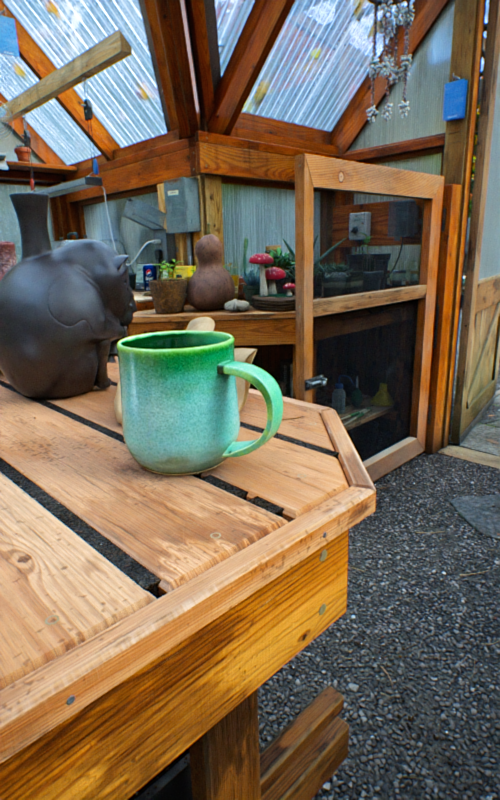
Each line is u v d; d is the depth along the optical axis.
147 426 0.344
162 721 0.252
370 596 1.431
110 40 1.749
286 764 0.392
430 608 1.375
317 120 2.451
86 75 1.939
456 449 2.424
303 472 0.360
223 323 1.697
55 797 0.215
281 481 0.347
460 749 0.992
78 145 2.662
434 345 2.240
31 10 1.989
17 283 0.525
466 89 1.997
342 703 0.440
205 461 0.355
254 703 0.313
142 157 2.242
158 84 1.959
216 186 2.025
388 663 1.203
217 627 0.269
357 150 2.465
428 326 2.186
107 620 0.221
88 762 0.224
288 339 1.707
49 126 2.632
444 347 2.263
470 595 1.425
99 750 0.227
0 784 0.195
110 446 0.422
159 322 1.701
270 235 2.382
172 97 1.926
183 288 1.727
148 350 0.329
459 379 2.387
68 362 0.537
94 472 0.372
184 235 2.126
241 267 2.289
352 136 2.470
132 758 0.242
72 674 0.193
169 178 2.137
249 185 2.215
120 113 2.250
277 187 2.332
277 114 2.266
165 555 0.266
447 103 2.039
